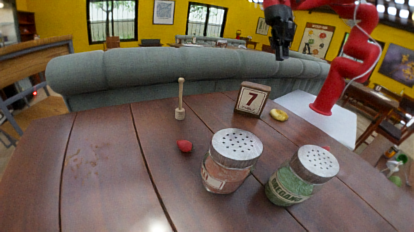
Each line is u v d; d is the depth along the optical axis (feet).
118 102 1.666
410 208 0.396
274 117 1.244
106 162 0.689
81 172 0.600
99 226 0.399
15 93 3.821
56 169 0.571
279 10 0.952
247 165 0.463
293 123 1.225
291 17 0.977
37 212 0.345
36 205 0.370
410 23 3.942
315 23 11.109
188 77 1.721
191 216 0.513
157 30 10.735
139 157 0.757
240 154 0.455
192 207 0.550
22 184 0.422
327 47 11.145
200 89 2.115
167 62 1.441
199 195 0.606
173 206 0.544
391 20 5.136
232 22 12.803
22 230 0.245
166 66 1.456
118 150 0.776
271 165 0.795
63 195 0.466
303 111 2.006
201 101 1.404
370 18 1.019
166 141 0.894
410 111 4.577
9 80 1.124
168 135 0.944
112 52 1.219
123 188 0.580
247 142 0.508
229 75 1.949
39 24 5.915
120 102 1.678
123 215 0.468
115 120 1.015
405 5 3.250
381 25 6.172
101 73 1.198
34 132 0.752
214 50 1.690
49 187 0.473
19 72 1.250
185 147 0.786
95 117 1.016
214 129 1.049
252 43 13.627
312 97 2.625
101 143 0.800
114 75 1.267
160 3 9.197
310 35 12.140
